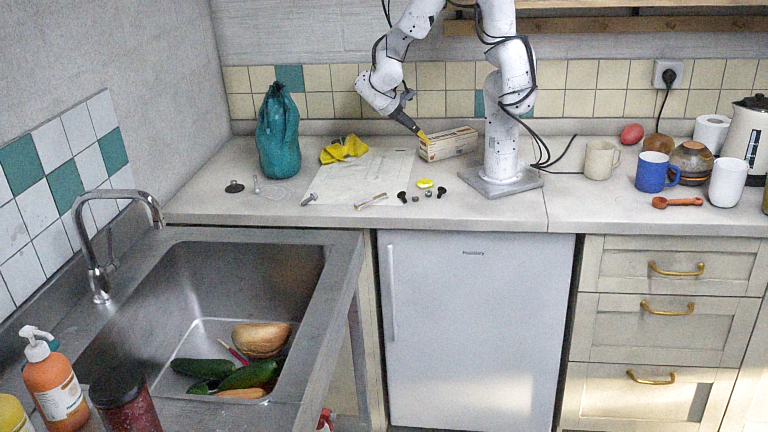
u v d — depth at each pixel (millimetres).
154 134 1654
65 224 1280
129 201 1526
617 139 1950
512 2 1449
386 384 2034
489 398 1891
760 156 1570
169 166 1742
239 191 1761
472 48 1921
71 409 964
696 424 1798
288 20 1964
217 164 1961
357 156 1927
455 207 1597
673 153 1626
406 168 1839
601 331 1683
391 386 1928
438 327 1775
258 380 1284
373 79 1644
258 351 1447
